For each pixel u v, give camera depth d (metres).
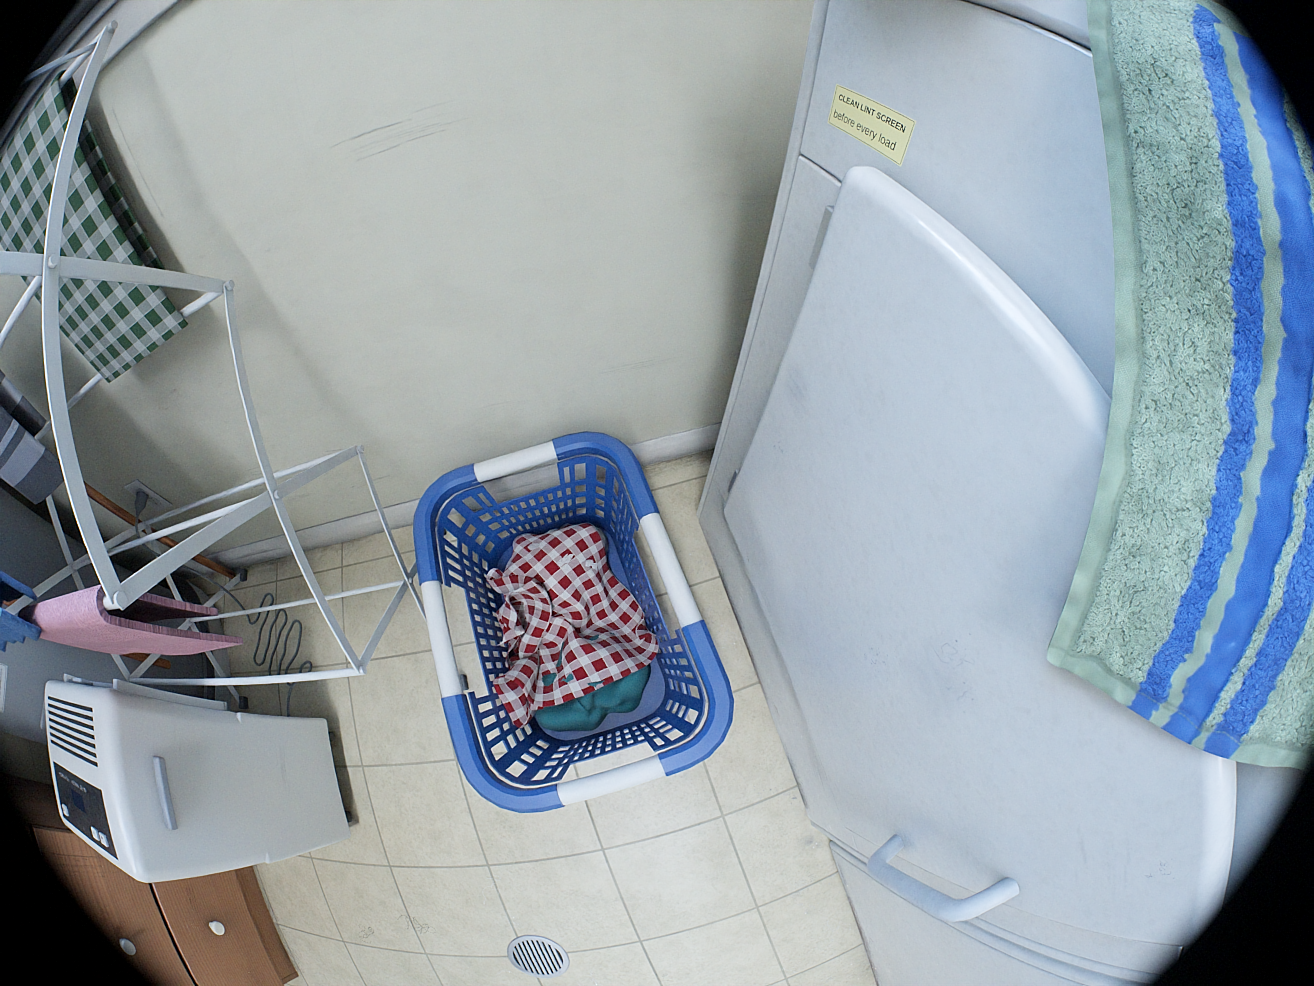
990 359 0.141
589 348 0.627
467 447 0.730
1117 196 0.066
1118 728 0.077
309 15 0.144
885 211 0.172
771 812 0.582
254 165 0.231
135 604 0.149
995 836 0.133
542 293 0.515
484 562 0.833
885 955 0.294
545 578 0.711
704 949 0.419
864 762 0.301
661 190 0.438
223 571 0.704
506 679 0.624
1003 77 0.092
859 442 0.252
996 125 0.111
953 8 0.089
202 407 0.411
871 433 0.238
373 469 0.688
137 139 0.115
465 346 0.544
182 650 0.210
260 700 0.605
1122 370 0.084
